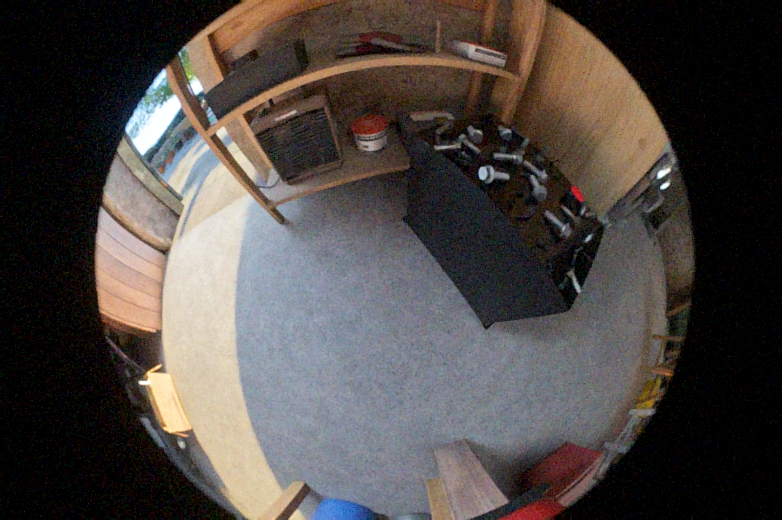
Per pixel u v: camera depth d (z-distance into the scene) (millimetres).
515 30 151
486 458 335
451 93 506
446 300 529
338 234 606
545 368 434
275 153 434
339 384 453
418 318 515
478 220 286
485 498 109
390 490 299
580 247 202
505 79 371
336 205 644
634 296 458
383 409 428
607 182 217
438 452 343
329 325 511
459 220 336
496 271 315
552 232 218
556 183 253
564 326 475
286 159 482
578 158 284
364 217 624
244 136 430
